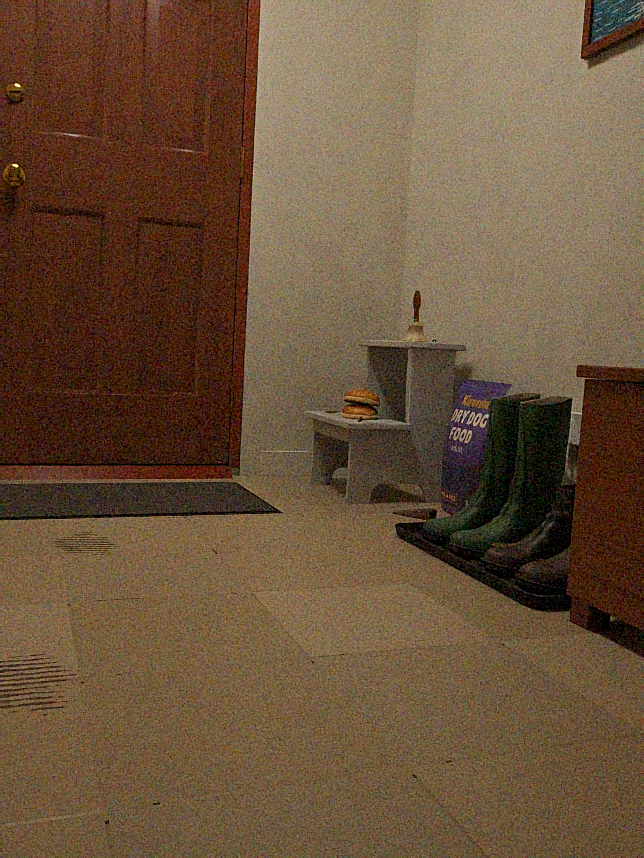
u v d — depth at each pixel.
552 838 0.790
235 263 2.784
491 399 2.020
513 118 2.341
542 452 1.878
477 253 2.514
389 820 0.806
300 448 2.936
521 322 2.288
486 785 0.881
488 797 0.857
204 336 2.775
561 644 1.333
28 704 1.014
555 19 2.163
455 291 2.638
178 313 2.740
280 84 2.762
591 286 2.010
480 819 0.816
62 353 2.626
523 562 1.708
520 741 0.987
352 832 0.782
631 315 1.877
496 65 2.430
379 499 2.550
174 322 2.739
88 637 1.250
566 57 2.117
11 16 2.461
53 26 2.509
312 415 2.676
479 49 2.522
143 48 2.606
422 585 1.629
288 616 1.398
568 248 2.097
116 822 0.778
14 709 0.999
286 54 2.758
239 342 2.820
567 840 0.788
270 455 2.887
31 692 1.048
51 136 2.538
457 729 1.010
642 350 1.842
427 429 2.511
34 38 2.491
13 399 2.586
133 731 0.959
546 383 2.175
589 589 1.392
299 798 0.836
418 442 2.505
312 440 2.746
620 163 1.919
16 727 0.954
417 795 0.854
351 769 0.899
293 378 2.897
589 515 1.395
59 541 1.819
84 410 2.666
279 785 0.859
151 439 2.752
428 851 0.759
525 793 0.869
